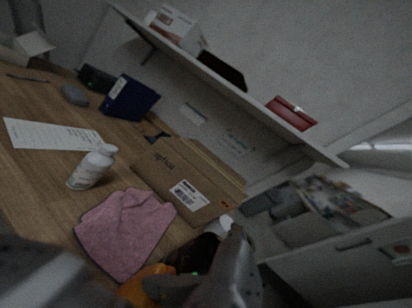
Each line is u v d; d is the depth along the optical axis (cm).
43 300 8.3
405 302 71.5
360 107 60.4
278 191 227.0
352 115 61.7
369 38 56.8
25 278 9.0
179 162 42.7
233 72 57.5
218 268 14.4
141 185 47.1
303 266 136.2
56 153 37.6
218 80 55.5
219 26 76.7
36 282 8.7
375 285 119.2
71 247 25.0
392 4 53.4
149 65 96.3
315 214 237.6
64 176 34.1
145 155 46.6
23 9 84.2
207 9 77.8
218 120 83.8
